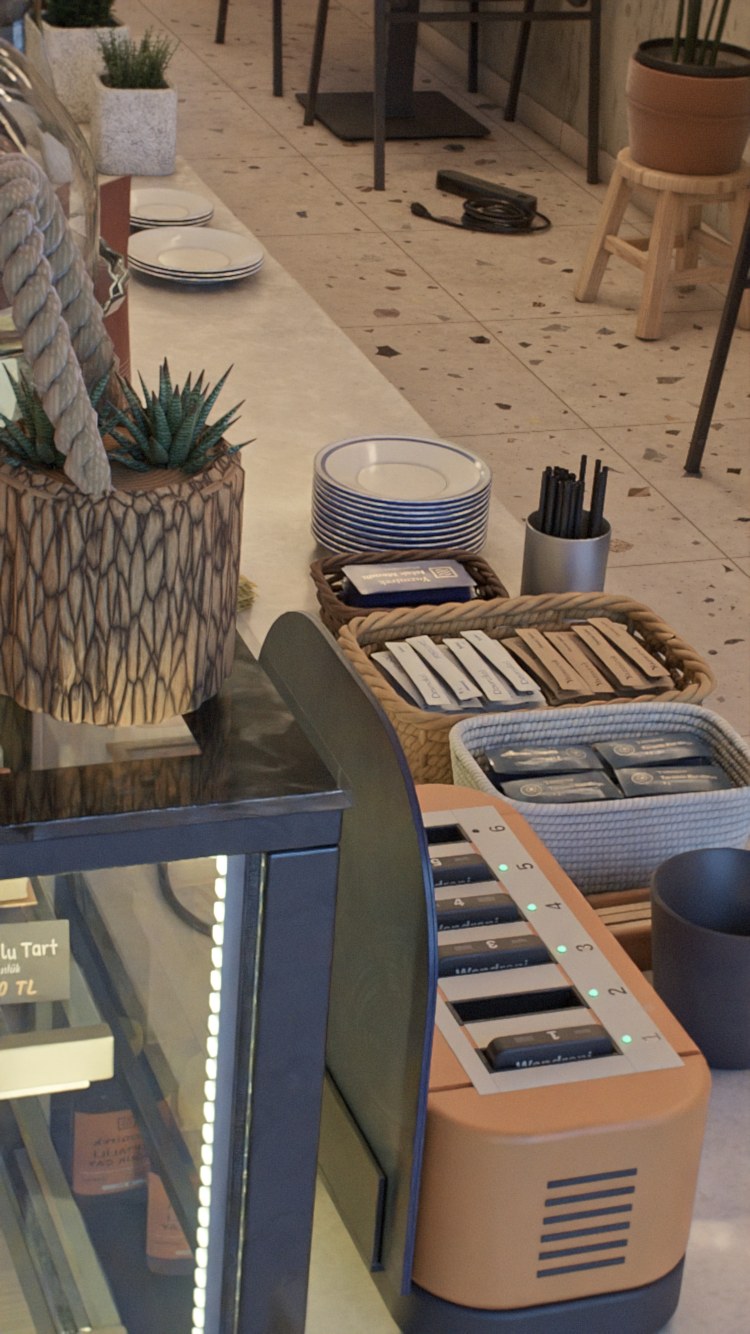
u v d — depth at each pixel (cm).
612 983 145.3
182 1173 161.4
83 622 122.3
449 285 581.9
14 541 122.8
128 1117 173.9
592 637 203.7
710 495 486.2
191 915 175.7
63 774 122.5
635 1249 138.2
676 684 203.2
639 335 558.2
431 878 129.2
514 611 207.9
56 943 149.6
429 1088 135.7
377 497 222.9
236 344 274.8
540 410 518.4
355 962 140.2
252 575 225.1
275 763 124.9
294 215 619.1
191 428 123.1
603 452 501.3
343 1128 142.8
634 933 173.0
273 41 708.1
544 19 644.8
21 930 149.0
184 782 122.7
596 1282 138.4
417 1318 139.2
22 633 124.0
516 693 196.2
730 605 444.4
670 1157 136.5
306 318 283.4
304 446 251.4
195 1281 160.6
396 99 692.2
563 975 145.8
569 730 188.7
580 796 179.8
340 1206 144.5
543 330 560.0
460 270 591.6
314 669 142.7
